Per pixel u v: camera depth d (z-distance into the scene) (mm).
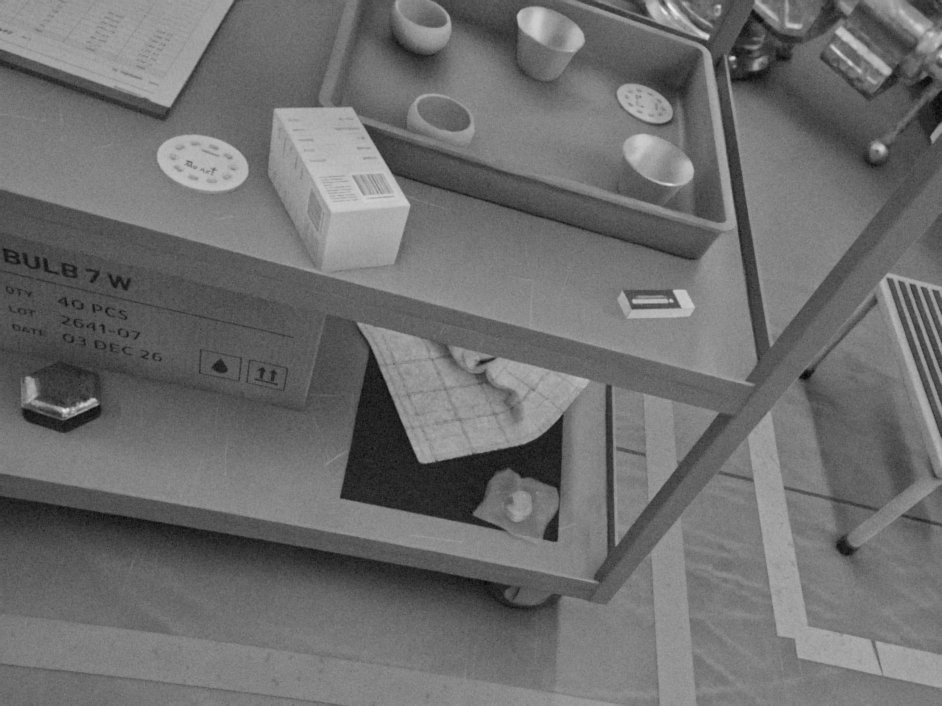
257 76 811
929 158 595
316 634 1048
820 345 708
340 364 1105
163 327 941
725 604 1257
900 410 1634
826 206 1971
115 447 949
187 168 711
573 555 1048
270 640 1028
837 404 1589
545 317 747
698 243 836
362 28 896
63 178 671
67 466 922
